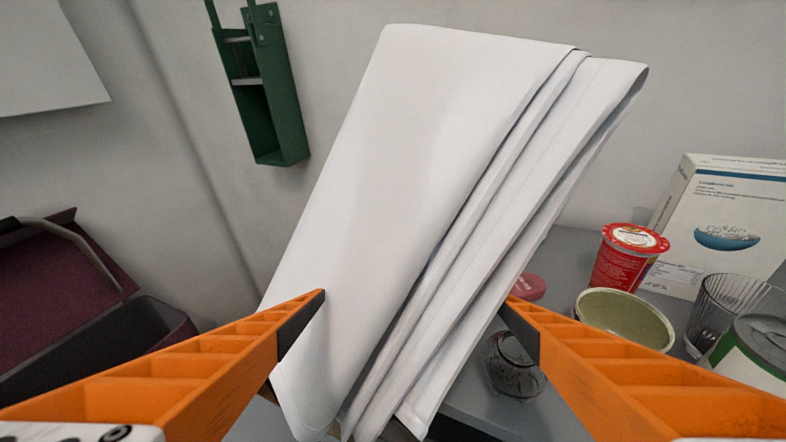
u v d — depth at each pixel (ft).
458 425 2.153
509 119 0.359
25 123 2.122
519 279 1.438
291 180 2.821
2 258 2.073
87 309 2.321
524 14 1.459
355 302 0.464
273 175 2.895
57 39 1.968
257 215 3.376
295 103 2.277
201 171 3.355
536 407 0.984
